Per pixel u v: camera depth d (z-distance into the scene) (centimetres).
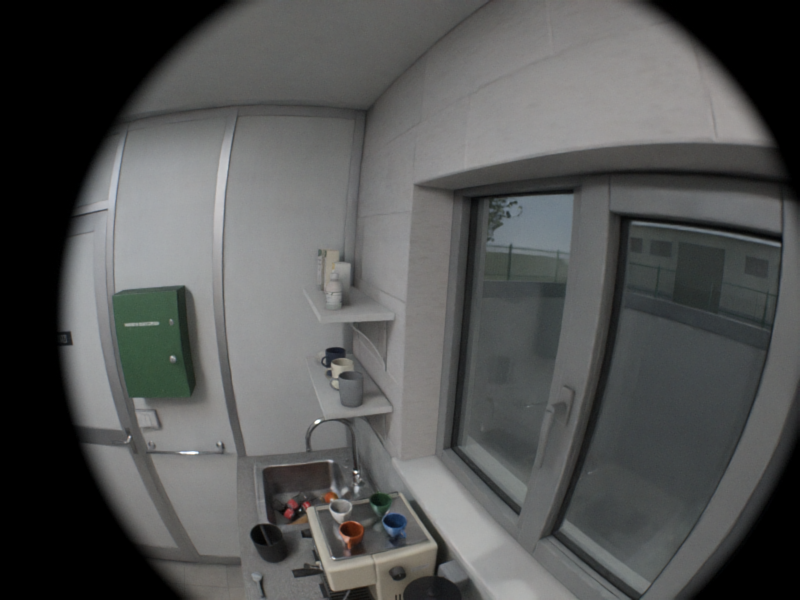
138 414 106.3
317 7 49.7
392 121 102.1
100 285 90.5
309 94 106.4
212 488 133.9
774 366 24.4
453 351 100.5
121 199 88.6
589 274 52.6
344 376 108.0
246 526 96.2
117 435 102.8
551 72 40.8
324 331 147.6
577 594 49.5
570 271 59.1
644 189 41.0
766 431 24.4
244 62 69.6
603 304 51.5
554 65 39.9
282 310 136.9
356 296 123.2
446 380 103.1
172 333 103.7
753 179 25.9
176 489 123.4
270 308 134.3
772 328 26.9
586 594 47.4
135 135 83.2
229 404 131.9
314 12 51.7
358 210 139.7
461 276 96.0
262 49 64.7
